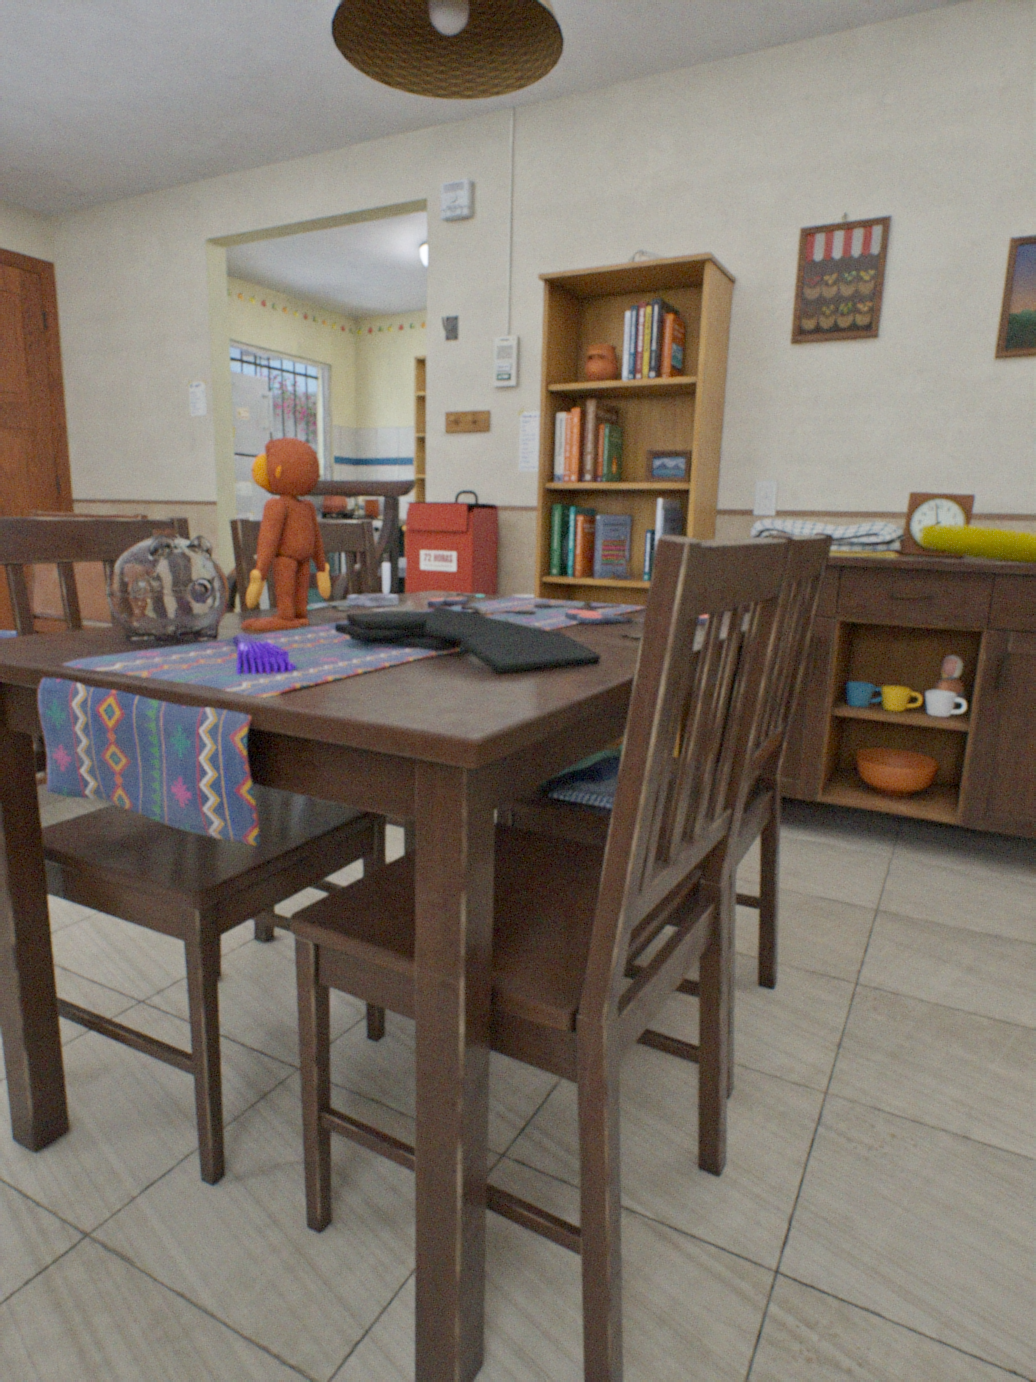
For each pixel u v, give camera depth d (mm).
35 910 1200
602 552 3013
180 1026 1567
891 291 2568
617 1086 866
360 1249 1100
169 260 3942
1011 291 2413
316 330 6010
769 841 1687
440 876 794
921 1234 1145
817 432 2733
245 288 5411
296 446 1322
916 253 2521
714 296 2615
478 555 3171
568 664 1069
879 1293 1055
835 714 2518
